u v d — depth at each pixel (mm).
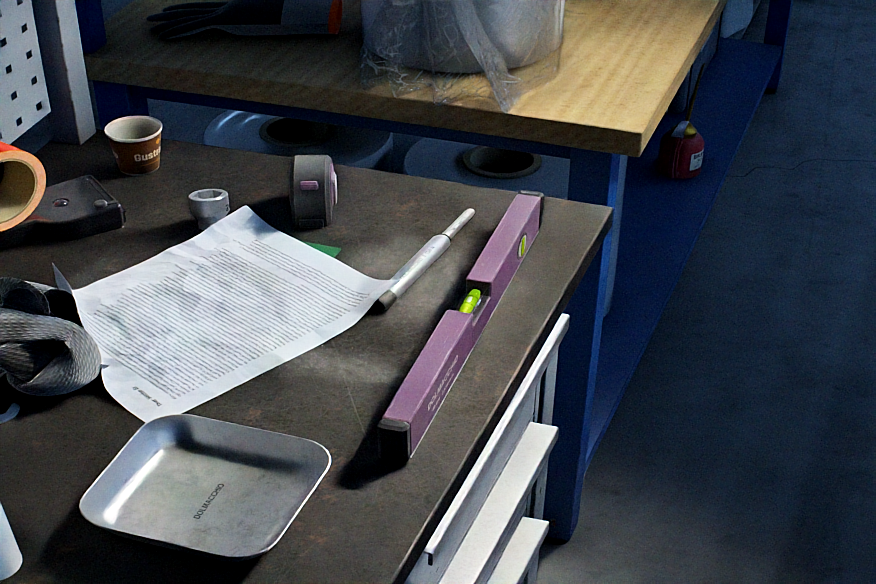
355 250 1460
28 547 1117
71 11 1531
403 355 1323
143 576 1094
